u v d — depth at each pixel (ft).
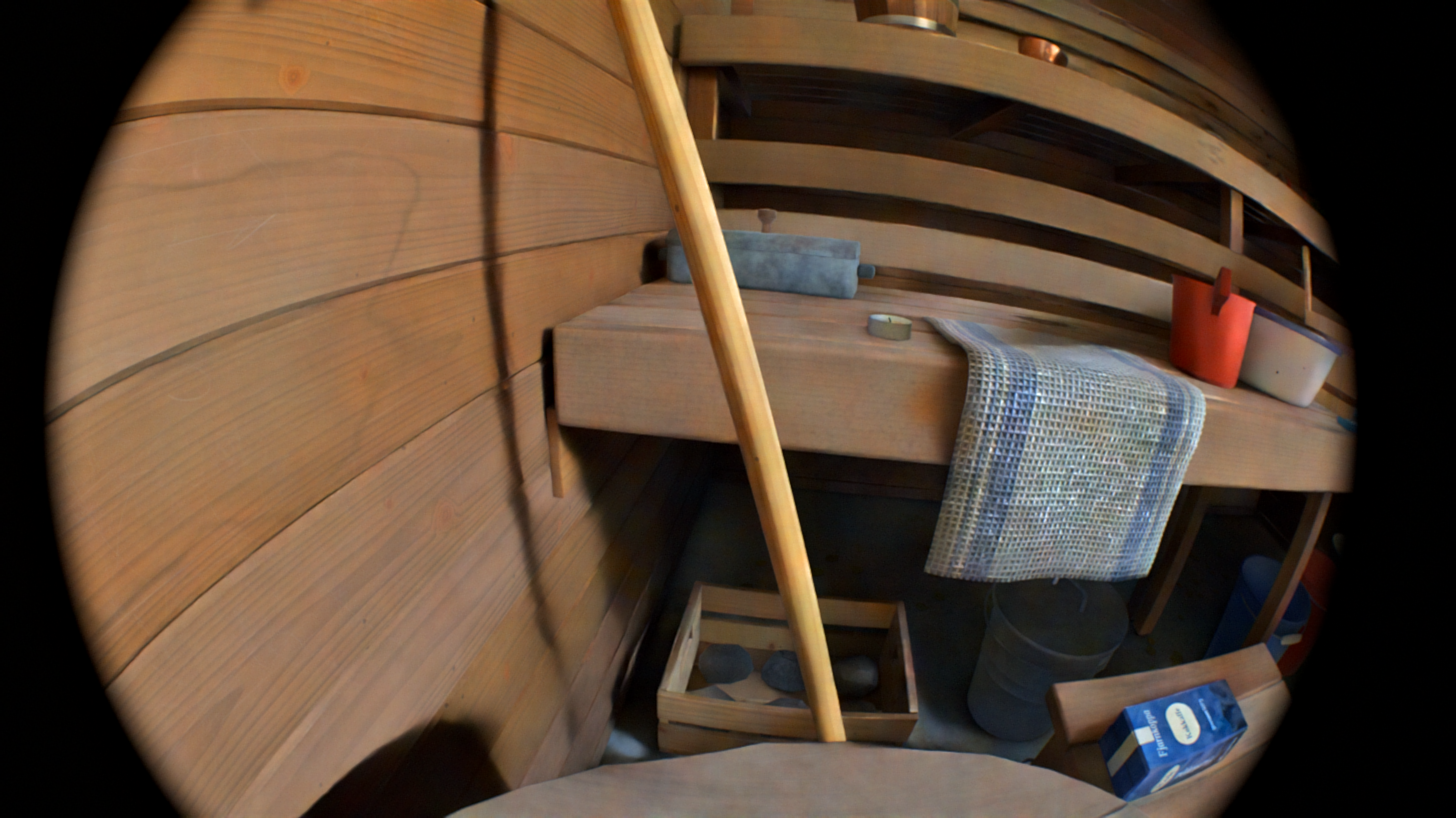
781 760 0.736
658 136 0.888
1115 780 0.944
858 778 0.692
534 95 1.234
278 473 0.637
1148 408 1.177
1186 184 2.506
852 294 2.138
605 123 1.740
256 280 0.555
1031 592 2.375
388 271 0.854
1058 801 0.562
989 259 2.509
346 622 0.784
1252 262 2.000
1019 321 2.095
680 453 3.703
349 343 0.781
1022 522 1.368
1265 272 1.977
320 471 0.733
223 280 0.492
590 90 1.563
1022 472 1.323
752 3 3.762
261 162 0.506
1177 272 3.684
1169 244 2.189
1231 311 1.240
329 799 0.635
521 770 1.488
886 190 2.507
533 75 1.201
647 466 2.871
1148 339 2.197
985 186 2.386
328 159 0.640
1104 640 1.972
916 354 1.347
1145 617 2.804
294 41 0.472
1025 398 1.252
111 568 0.300
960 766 0.684
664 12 2.146
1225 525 4.043
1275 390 1.342
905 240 2.573
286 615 0.636
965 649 3.087
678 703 2.265
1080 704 1.317
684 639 2.619
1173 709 0.980
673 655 2.503
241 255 0.516
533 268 1.421
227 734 0.446
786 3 3.597
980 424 1.305
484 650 1.305
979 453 1.340
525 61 1.144
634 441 2.588
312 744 0.635
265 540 0.605
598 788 0.673
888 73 2.211
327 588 0.742
